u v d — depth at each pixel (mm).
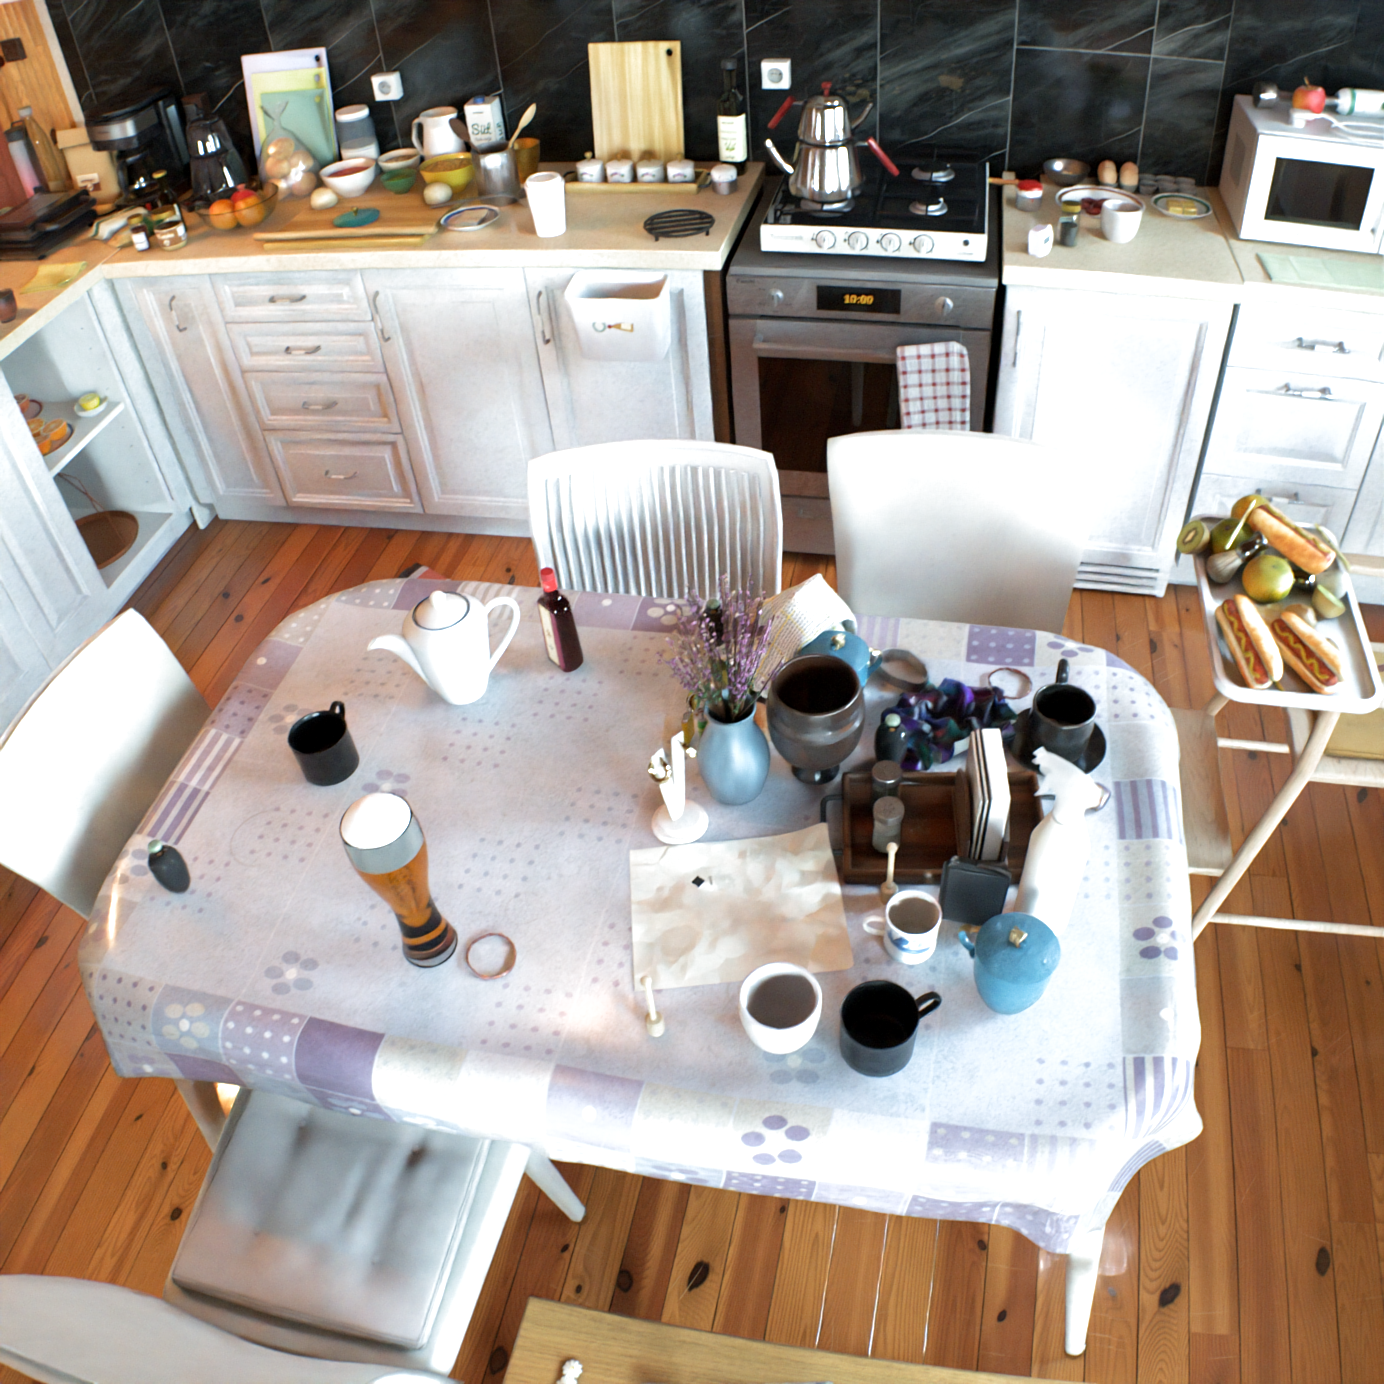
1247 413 2470
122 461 3131
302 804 1538
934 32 2527
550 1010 1290
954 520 1945
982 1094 1182
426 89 2858
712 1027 1263
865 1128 1154
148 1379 915
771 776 1529
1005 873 1257
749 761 1432
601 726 1614
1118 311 2352
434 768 1574
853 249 2418
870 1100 1185
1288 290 2224
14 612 2621
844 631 1568
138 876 1449
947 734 1546
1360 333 2272
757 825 1470
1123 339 2396
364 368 2847
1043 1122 1149
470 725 1630
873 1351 1646
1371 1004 2002
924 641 1694
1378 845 2268
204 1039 1281
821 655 1457
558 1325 1300
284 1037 1265
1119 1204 1783
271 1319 1286
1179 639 2765
